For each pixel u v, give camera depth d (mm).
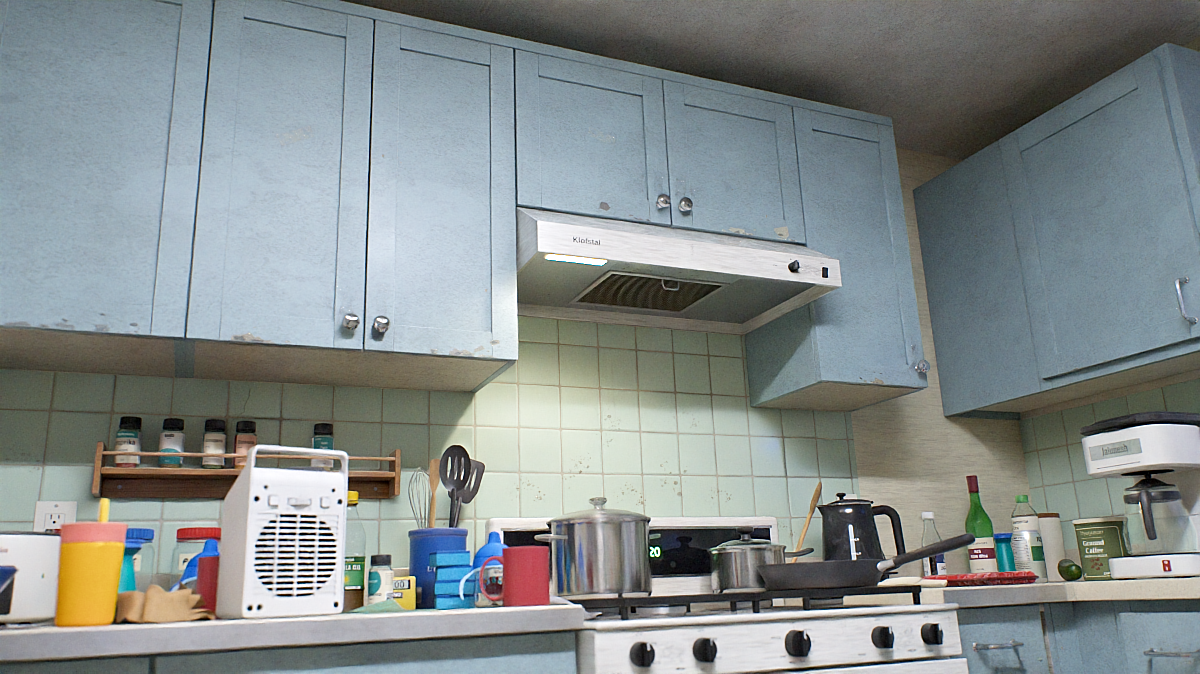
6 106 1664
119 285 1662
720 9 2261
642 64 2481
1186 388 2419
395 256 1888
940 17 2330
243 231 1777
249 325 1728
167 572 1847
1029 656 1910
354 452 2056
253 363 1863
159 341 1687
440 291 1908
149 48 1796
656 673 1505
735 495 2423
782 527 2455
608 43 2380
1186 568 1797
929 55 2496
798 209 2350
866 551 2266
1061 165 2451
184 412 1937
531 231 1926
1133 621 1869
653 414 2387
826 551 2313
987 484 2791
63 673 1236
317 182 1863
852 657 1662
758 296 2329
